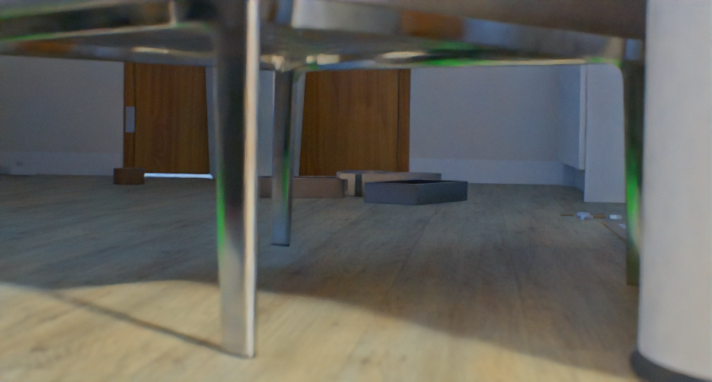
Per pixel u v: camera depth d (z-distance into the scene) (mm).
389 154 4219
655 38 910
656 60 907
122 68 4304
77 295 1323
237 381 895
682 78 866
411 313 1237
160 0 1046
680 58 868
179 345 1037
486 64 1623
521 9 1240
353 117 4226
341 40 1497
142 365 947
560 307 1293
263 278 1500
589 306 1302
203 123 4283
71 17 1140
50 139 4344
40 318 1163
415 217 2551
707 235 843
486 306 1293
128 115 4308
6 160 4356
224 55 990
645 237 933
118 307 1243
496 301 1331
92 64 4315
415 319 1199
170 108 4293
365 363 972
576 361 992
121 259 1680
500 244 1987
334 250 1851
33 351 995
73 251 1772
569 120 3567
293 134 1890
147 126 4304
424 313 1238
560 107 3998
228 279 994
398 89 4217
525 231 2245
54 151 4345
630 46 1426
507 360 993
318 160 4246
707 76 842
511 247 1939
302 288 1414
